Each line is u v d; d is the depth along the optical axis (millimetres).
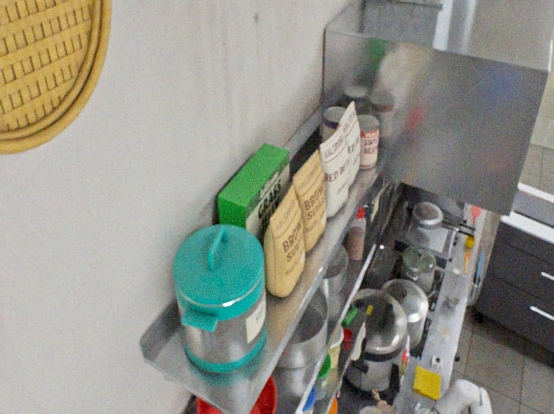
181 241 1116
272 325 1112
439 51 1448
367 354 2162
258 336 1031
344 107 1706
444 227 3492
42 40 670
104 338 940
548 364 3441
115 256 919
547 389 3291
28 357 779
